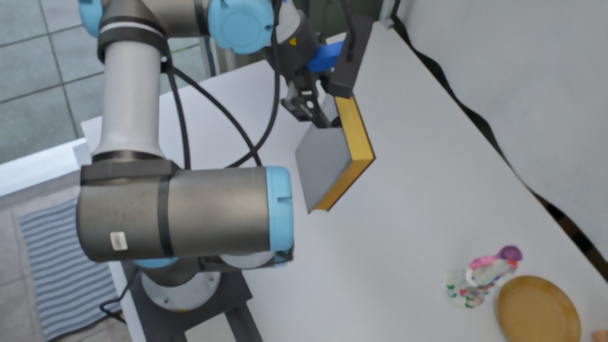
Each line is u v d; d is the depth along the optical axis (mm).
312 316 756
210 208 338
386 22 1099
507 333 748
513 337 750
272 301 765
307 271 794
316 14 1541
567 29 718
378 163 914
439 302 778
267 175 354
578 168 790
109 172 344
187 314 702
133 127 368
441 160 926
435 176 906
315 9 1519
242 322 713
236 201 340
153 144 375
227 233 342
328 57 556
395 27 1809
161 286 644
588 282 810
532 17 767
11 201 1685
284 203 343
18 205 1679
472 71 937
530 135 851
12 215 1658
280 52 541
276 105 481
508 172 919
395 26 1804
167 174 349
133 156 354
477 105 979
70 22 2164
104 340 1457
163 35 411
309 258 806
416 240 834
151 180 348
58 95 1942
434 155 931
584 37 687
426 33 1030
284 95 991
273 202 342
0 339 1443
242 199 341
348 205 863
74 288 1529
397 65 1053
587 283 809
